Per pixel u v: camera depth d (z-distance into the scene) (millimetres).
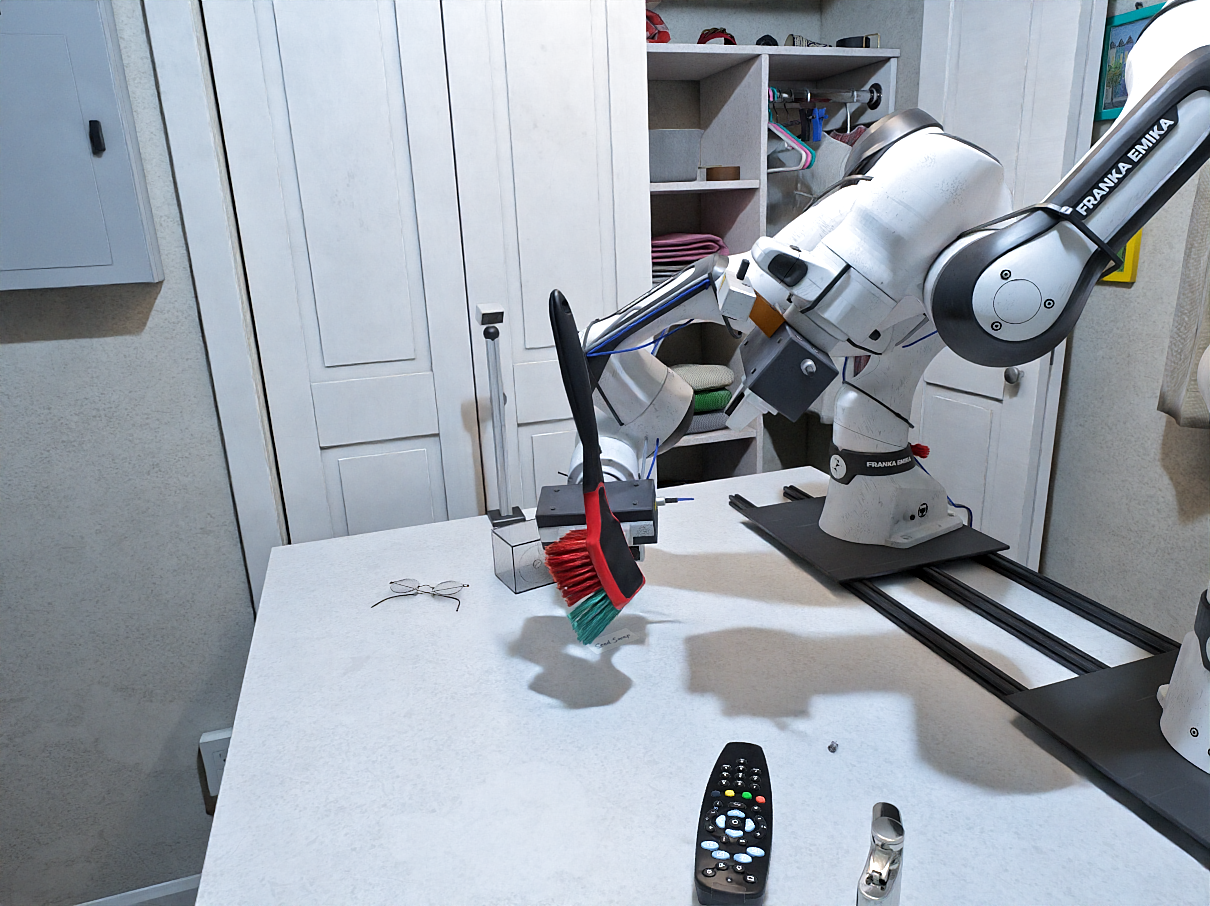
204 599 1411
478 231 1438
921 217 634
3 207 1109
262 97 1280
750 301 671
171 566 1379
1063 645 912
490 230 1444
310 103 1306
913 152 638
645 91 1467
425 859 668
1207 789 673
